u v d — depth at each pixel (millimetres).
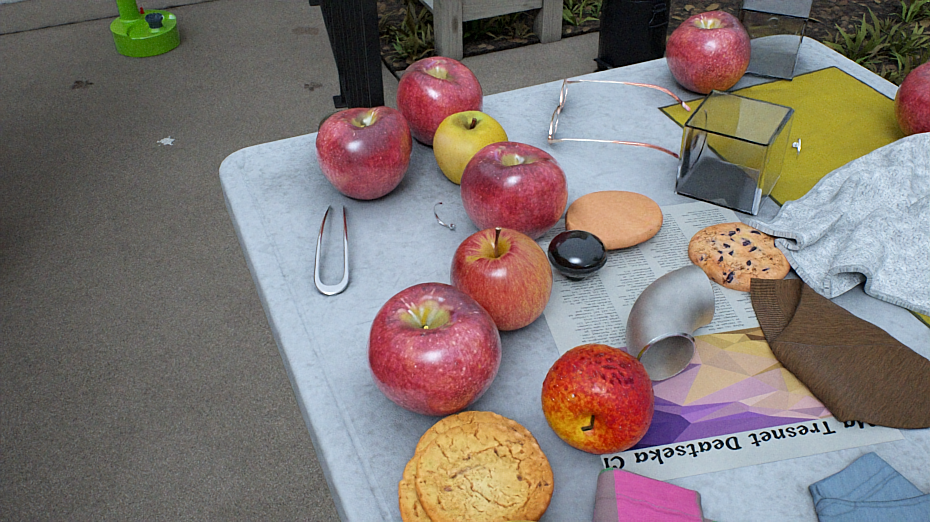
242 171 877
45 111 2509
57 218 2089
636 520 526
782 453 588
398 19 2973
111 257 1966
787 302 705
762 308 700
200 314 1811
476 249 657
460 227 796
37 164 2283
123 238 2023
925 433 600
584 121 946
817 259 744
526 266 641
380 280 737
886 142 903
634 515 528
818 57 1063
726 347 669
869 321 690
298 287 731
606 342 674
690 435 601
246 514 1424
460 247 663
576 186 846
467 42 2821
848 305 705
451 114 856
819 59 1059
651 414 564
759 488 566
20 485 1475
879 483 560
